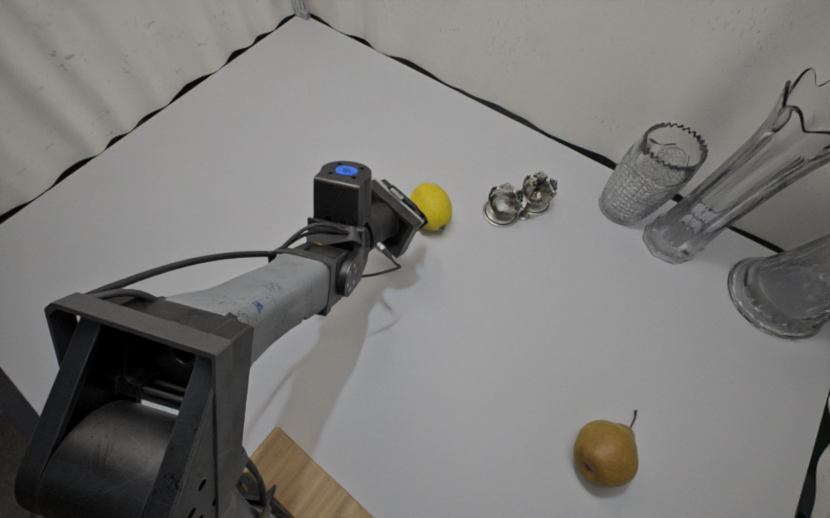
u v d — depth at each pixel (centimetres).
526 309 64.6
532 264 68.3
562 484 53.3
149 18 76.7
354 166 46.0
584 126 75.8
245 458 27.1
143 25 76.2
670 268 67.5
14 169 71.1
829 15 45.4
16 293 67.2
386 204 53.8
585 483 53.3
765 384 58.7
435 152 80.0
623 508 52.0
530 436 56.0
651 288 65.9
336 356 61.6
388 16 85.3
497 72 79.3
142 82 80.8
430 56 87.0
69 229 72.9
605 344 61.8
